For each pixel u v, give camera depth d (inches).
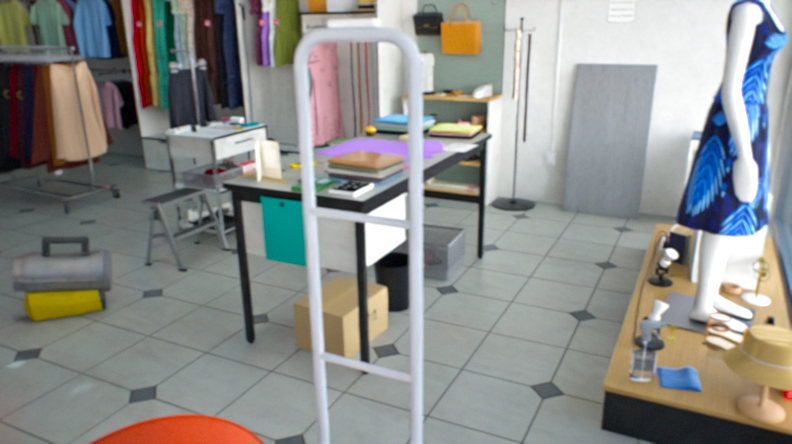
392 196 113.20
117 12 268.87
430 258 162.30
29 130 206.90
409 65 52.56
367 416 101.36
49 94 202.08
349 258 108.24
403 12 219.12
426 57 209.90
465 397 105.99
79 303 136.20
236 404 105.09
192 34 243.99
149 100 263.28
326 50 225.83
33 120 200.99
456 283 151.28
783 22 170.46
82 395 108.31
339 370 114.73
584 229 187.81
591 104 196.31
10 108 209.81
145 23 255.47
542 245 175.31
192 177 177.85
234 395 107.60
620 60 191.87
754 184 96.03
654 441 93.69
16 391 109.79
